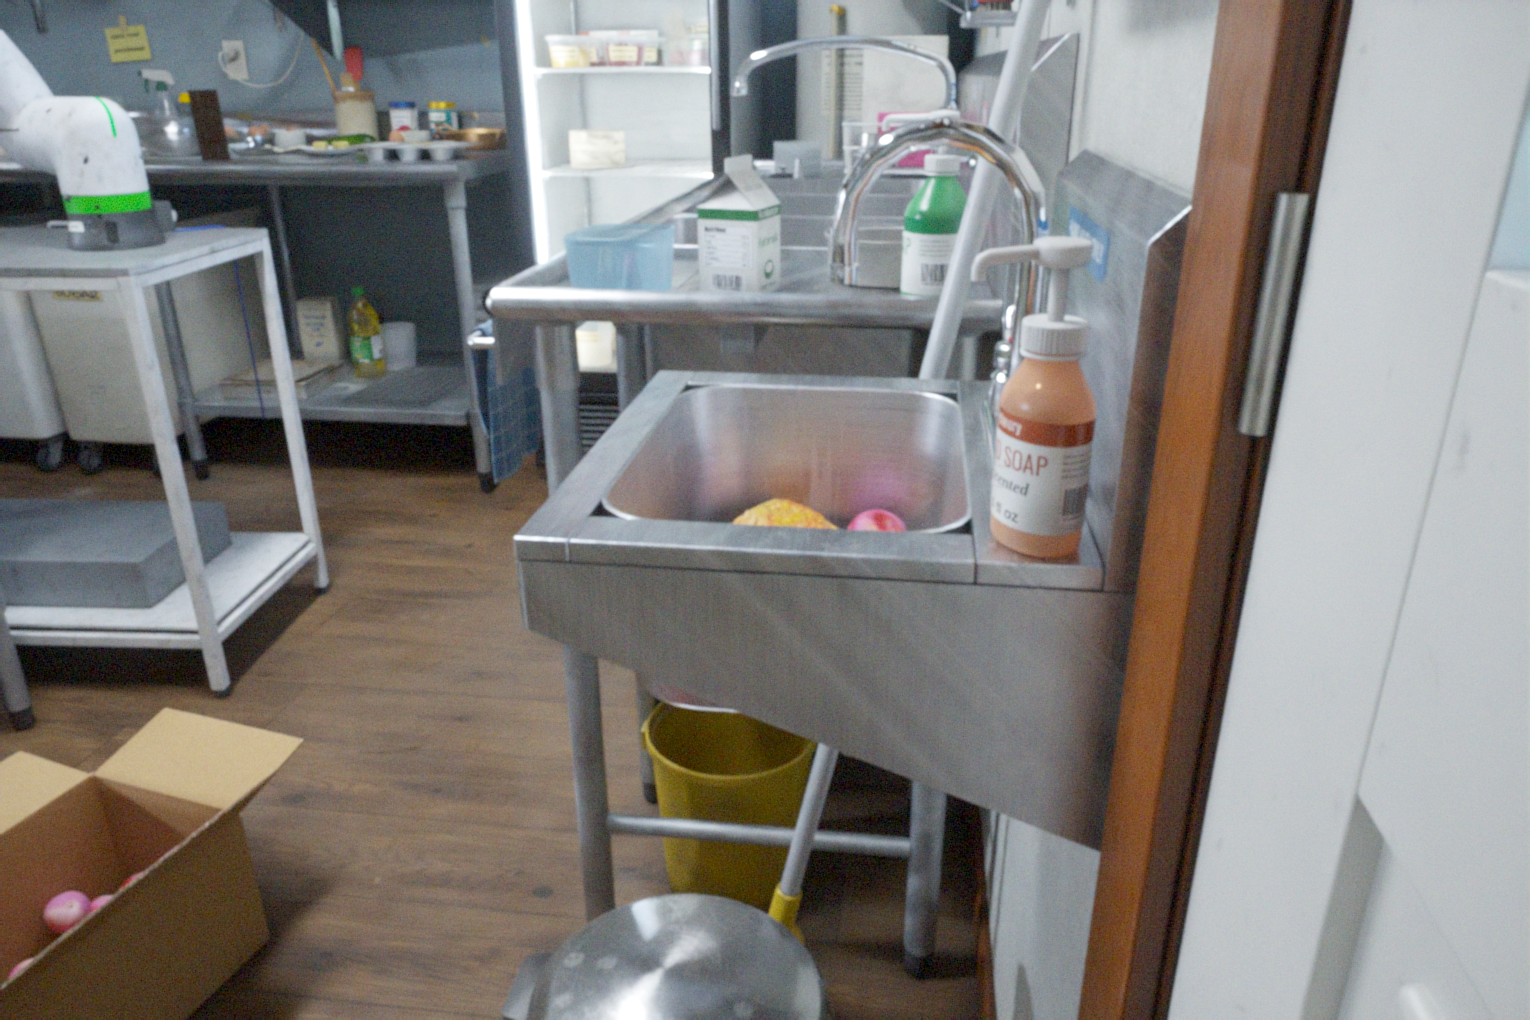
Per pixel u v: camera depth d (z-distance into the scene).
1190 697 0.472
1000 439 0.584
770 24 3.154
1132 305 0.535
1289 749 0.383
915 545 0.601
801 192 2.362
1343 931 0.348
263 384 3.060
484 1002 1.376
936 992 1.387
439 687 2.082
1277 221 0.389
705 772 1.639
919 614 0.597
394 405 2.971
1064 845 0.827
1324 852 0.349
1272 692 0.403
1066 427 0.552
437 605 2.404
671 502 0.846
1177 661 0.467
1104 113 0.799
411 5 3.268
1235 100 0.417
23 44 3.473
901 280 1.118
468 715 1.991
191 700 2.043
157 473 3.148
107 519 2.226
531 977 0.933
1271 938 0.392
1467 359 0.274
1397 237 0.316
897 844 1.340
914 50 1.765
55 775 1.465
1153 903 0.515
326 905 1.537
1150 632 0.516
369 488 3.085
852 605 0.600
